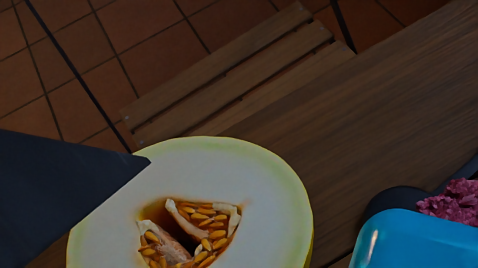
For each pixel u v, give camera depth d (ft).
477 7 1.601
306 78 2.856
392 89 1.510
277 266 1.015
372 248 0.724
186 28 5.421
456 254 0.689
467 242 0.696
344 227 1.323
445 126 1.411
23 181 0.209
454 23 1.588
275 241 1.043
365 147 1.430
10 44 5.898
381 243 0.721
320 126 1.497
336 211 1.350
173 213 1.138
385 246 0.716
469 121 1.404
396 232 0.722
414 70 1.529
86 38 5.674
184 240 1.246
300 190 1.091
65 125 5.071
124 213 1.153
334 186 1.389
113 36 5.598
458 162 1.349
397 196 1.292
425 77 1.508
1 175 0.199
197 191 1.143
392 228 0.727
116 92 5.156
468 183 1.211
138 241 1.113
